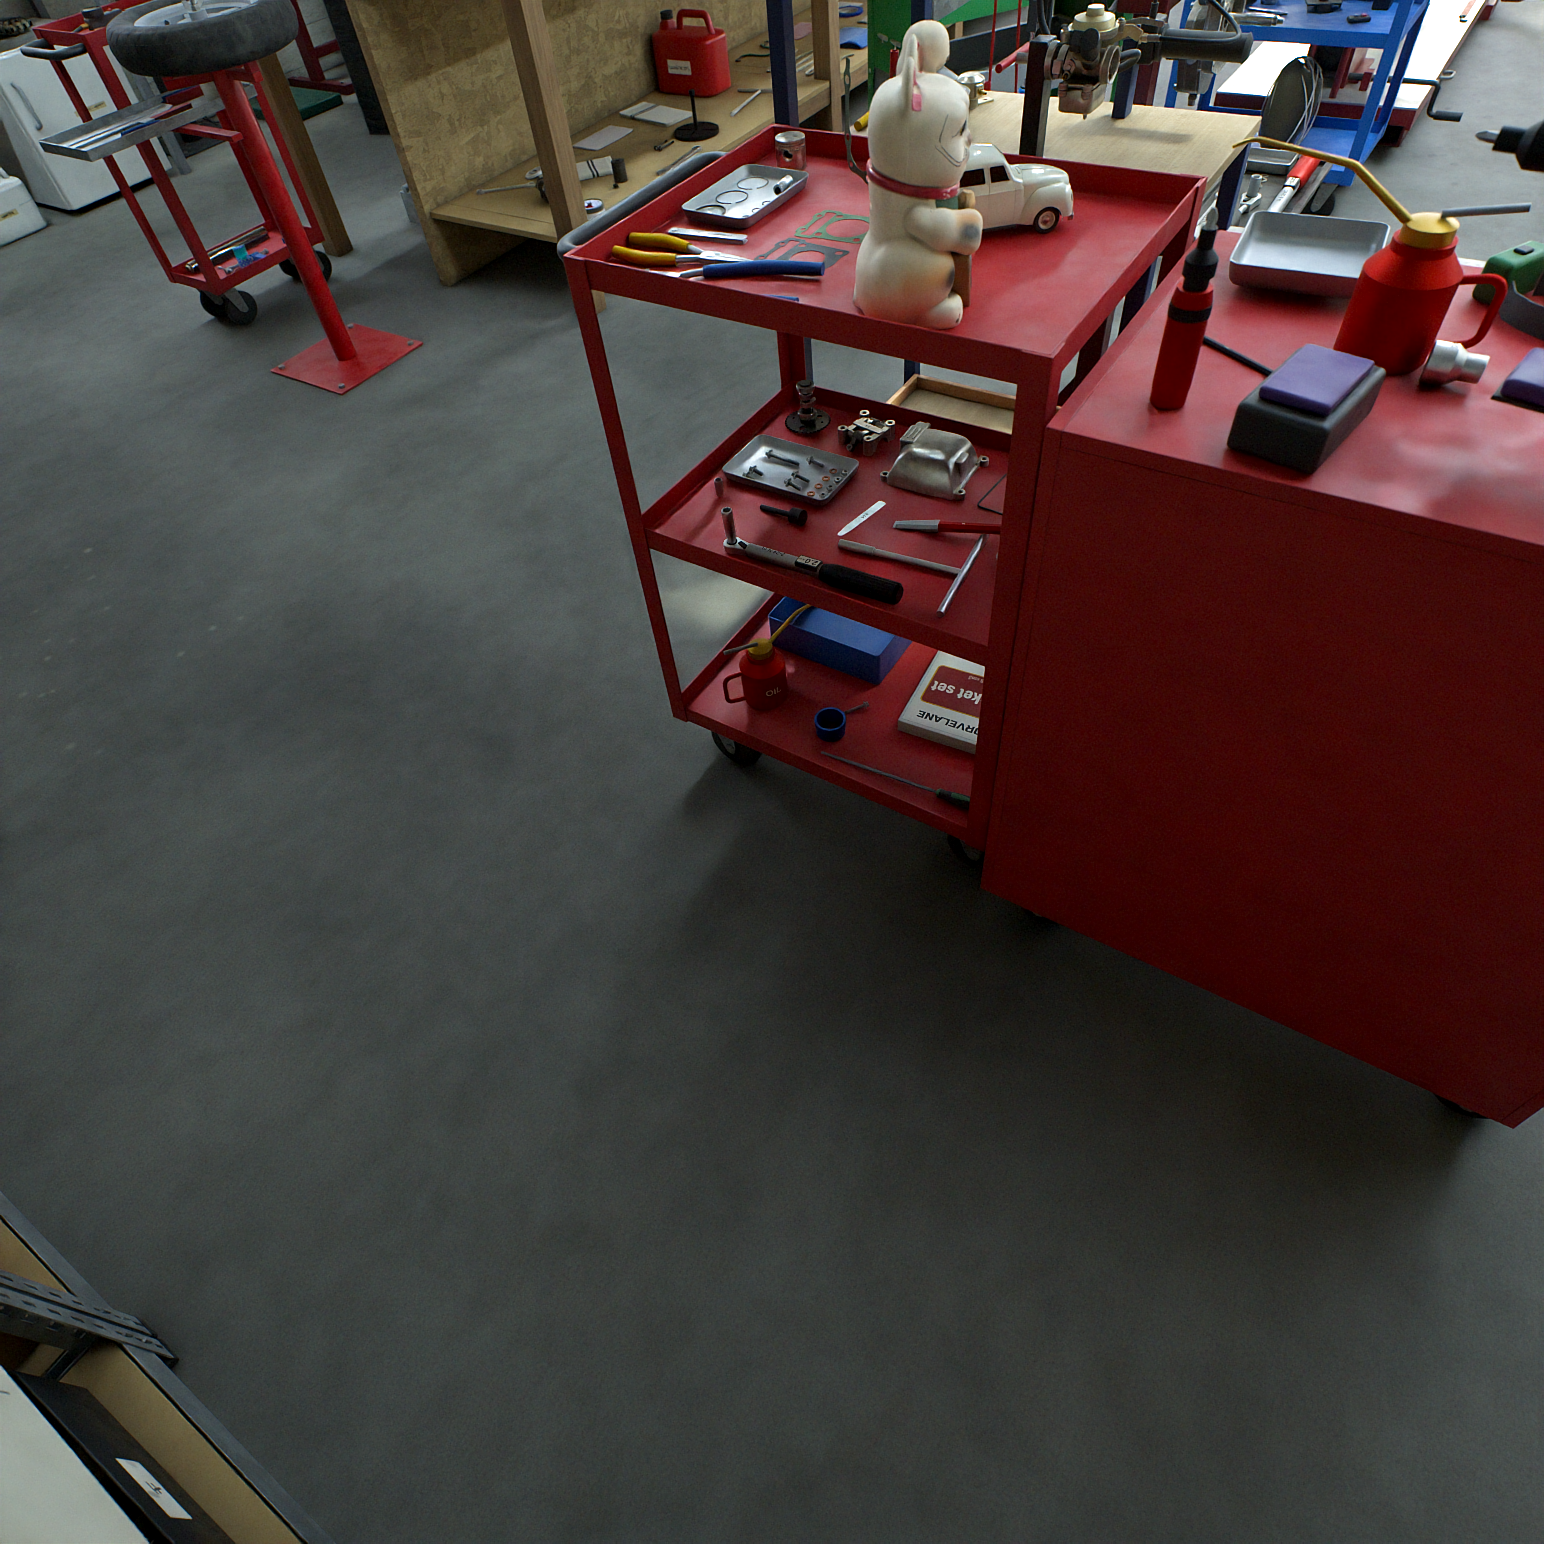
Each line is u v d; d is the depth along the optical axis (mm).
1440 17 3485
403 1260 1253
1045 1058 1350
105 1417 1045
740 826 1653
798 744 1580
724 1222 1249
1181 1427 1071
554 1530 1061
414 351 2882
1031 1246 1200
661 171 3028
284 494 2443
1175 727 1006
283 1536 985
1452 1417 1056
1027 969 1438
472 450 2499
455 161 3004
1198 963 1257
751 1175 1283
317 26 4847
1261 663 897
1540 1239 1157
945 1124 1304
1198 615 899
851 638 1726
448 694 1924
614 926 1547
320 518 2360
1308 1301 1137
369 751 1842
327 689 1964
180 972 1563
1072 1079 1328
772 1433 1100
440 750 1828
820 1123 1319
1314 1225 1188
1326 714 896
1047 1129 1288
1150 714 1012
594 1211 1271
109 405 2831
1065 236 1067
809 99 3412
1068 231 1074
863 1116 1320
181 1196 1331
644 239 1133
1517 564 718
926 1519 1039
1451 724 835
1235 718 956
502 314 2990
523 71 2465
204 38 2138
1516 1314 1111
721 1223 1248
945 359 909
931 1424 1093
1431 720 842
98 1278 1271
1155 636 941
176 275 3003
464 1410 1140
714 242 1137
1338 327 915
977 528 1293
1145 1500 1034
